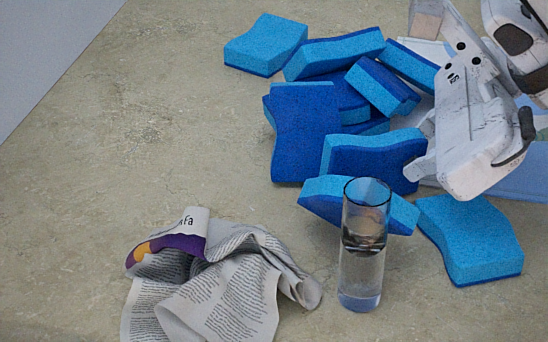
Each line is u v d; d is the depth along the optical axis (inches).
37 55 42.08
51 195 37.82
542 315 32.93
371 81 38.60
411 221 32.98
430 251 35.38
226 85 44.21
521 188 38.15
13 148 40.25
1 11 38.61
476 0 50.78
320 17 49.34
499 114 33.03
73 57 45.52
